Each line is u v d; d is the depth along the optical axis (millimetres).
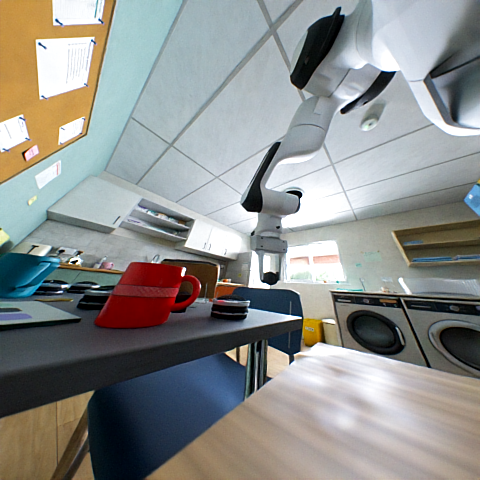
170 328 176
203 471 54
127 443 271
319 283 2529
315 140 381
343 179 1812
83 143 974
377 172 1676
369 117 1174
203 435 66
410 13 100
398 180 1765
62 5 359
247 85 1042
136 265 201
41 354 98
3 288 288
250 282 2465
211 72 993
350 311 1690
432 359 1224
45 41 384
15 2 297
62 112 609
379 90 317
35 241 1378
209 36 851
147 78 1043
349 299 1747
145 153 1654
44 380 85
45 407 766
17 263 309
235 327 203
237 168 1765
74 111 663
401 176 1705
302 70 300
